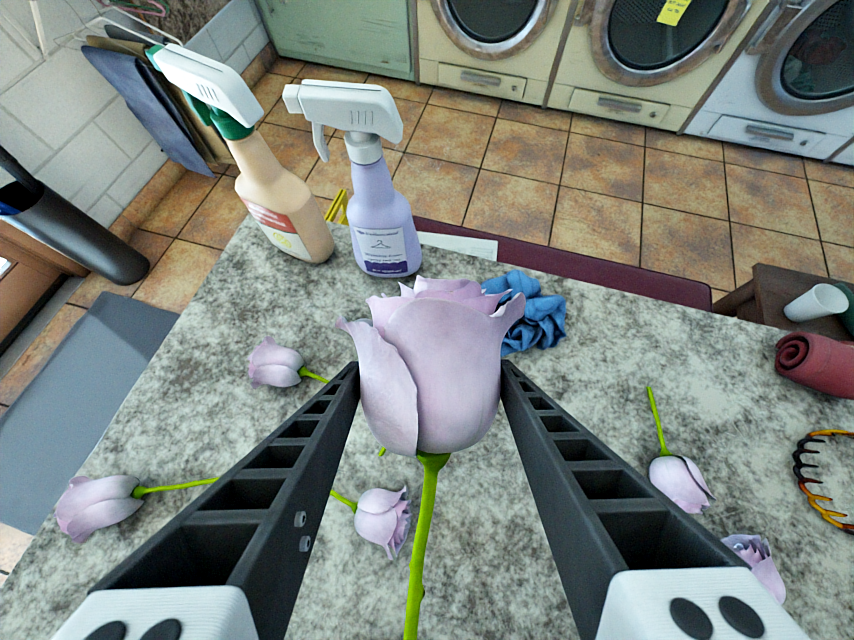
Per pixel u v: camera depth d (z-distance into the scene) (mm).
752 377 457
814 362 417
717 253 1646
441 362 96
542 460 76
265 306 488
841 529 379
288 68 2191
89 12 1283
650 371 458
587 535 54
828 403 444
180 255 1591
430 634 341
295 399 435
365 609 348
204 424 420
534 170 1854
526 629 344
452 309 96
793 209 1770
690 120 1897
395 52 1987
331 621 344
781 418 435
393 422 98
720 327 486
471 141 1940
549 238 1669
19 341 1400
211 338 467
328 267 517
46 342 1406
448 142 1933
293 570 61
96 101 1371
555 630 344
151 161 1636
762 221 1733
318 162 1852
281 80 2139
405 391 96
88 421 1275
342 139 1932
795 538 381
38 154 1246
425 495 121
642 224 1715
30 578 354
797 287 919
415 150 1903
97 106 1378
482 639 340
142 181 1620
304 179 1799
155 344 1403
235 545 56
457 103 2075
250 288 500
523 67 1890
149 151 1616
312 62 2221
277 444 74
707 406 440
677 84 1767
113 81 1257
